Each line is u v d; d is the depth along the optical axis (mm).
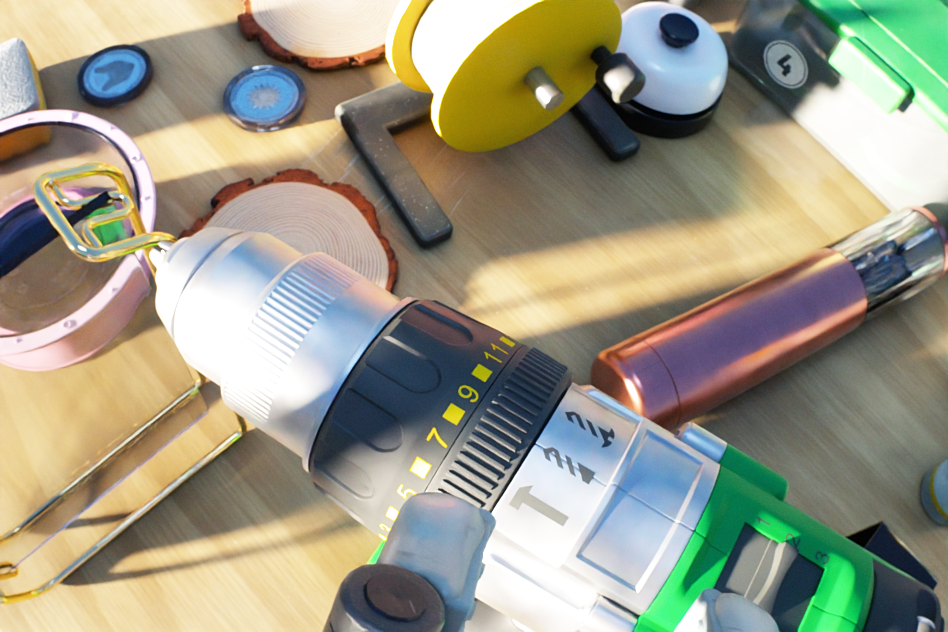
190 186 448
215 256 190
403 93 477
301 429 182
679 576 156
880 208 499
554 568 164
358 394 173
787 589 157
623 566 158
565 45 402
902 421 432
